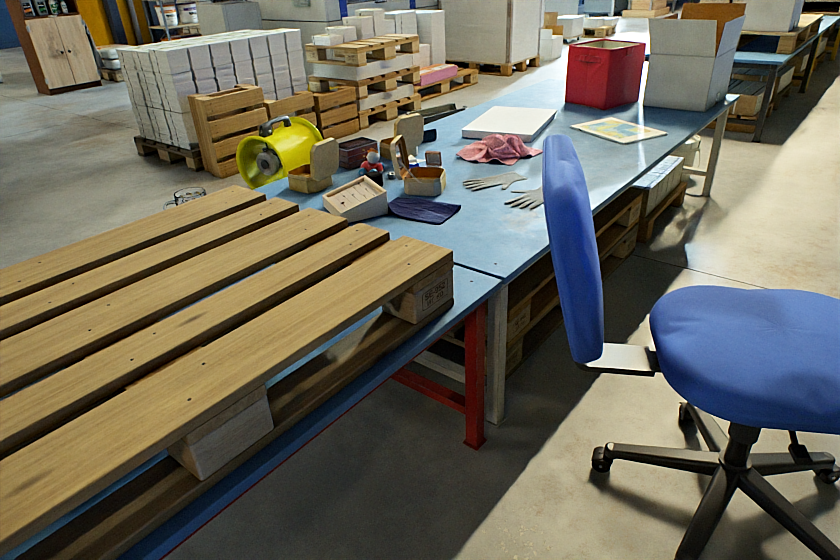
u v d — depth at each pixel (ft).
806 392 3.508
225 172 12.821
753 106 13.706
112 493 2.895
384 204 5.979
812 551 4.180
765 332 3.962
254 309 3.667
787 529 4.305
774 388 3.538
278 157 11.066
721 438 4.931
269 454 3.172
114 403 2.880
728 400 3.559
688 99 9.038
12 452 3.194
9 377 3.106
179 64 12.513
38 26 21.478
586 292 3.312
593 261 3.348
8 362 3.227
